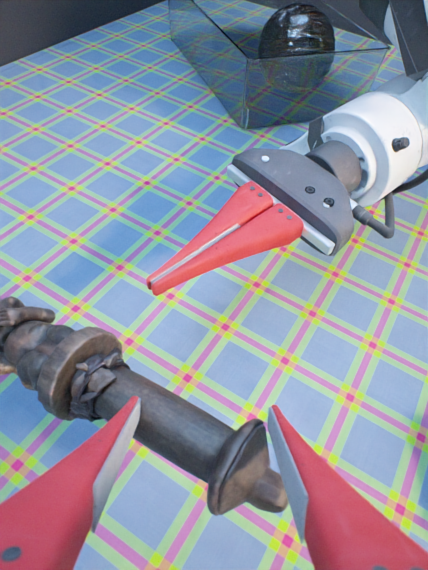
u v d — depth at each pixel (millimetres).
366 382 351
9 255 401
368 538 108
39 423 304
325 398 338
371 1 321
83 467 133
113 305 376
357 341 376
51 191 464
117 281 393
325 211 302
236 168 344
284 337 371
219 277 408
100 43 715
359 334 381
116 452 153
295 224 305
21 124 541
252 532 273
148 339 357
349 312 396
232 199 317
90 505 123
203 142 553
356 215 323
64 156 506
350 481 299
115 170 498
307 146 390
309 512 125
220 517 277
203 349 356
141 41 735
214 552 264
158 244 428
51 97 589
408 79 365
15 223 428
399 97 343
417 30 303
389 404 340
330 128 353
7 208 441
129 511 274
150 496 281
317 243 308
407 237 472
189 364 346
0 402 311
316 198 309
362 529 111
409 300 413
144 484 285
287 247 443
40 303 370
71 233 427
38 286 381
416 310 405
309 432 319
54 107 573
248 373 346
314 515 121
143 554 260
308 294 405
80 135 537
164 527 270
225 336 366
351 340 376
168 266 282
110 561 256
